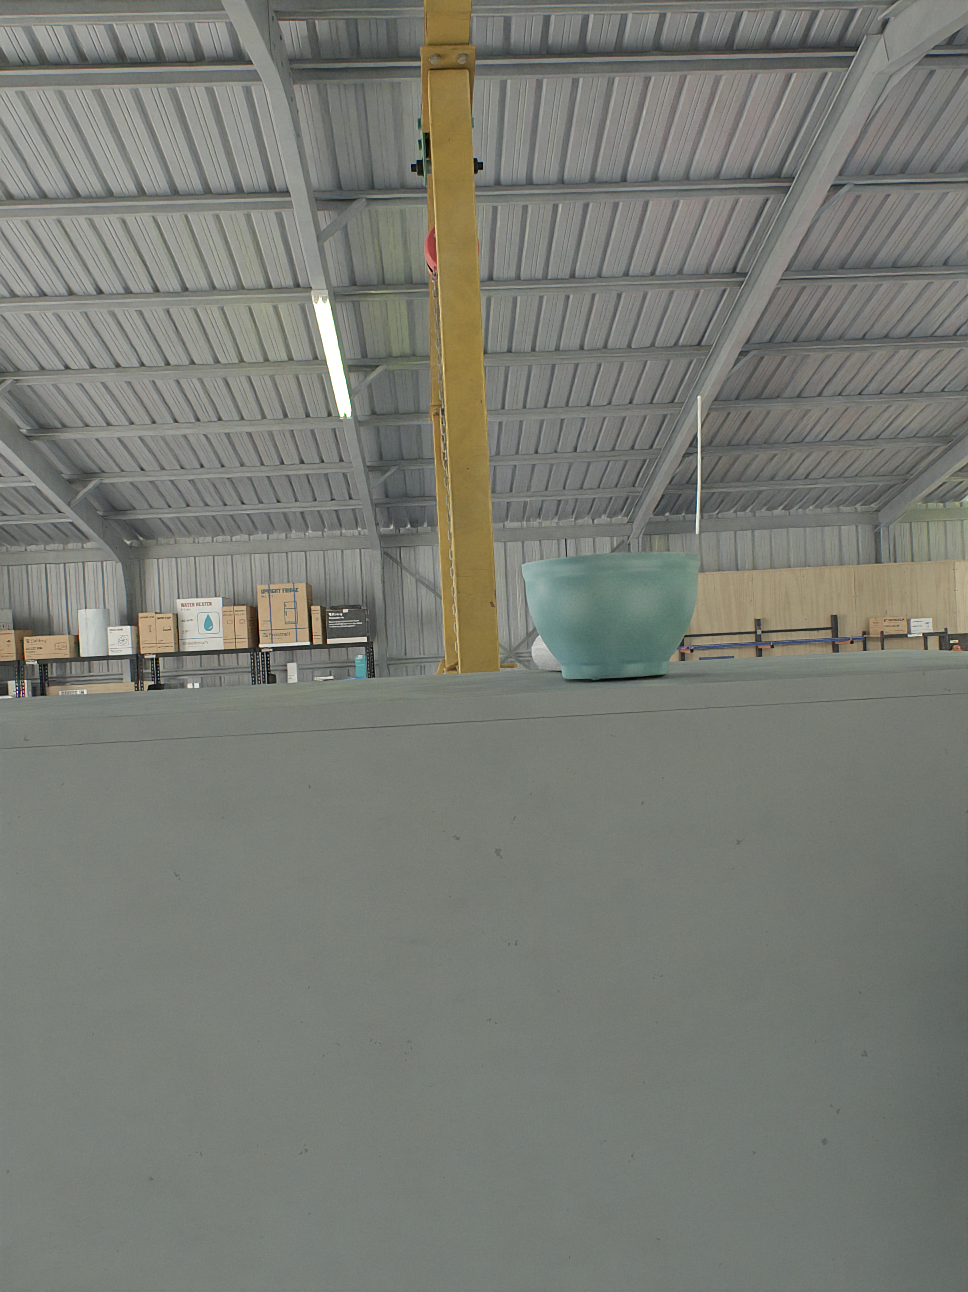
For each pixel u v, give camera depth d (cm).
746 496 1047.6
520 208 574.1
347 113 495.6
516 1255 71.4
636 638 78.2
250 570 1065.4
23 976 69.3
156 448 847.1
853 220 604.7
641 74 474.0
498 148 529.3
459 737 70.8
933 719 72.6
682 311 691.4
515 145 524.9
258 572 1065.5
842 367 787.1
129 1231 69.9
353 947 70.5
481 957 71.0
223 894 70.0
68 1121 69.6
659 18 454.7
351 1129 70.7
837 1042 72.5
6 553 1044.6
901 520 1101.8
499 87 485.8
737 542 1095.3
